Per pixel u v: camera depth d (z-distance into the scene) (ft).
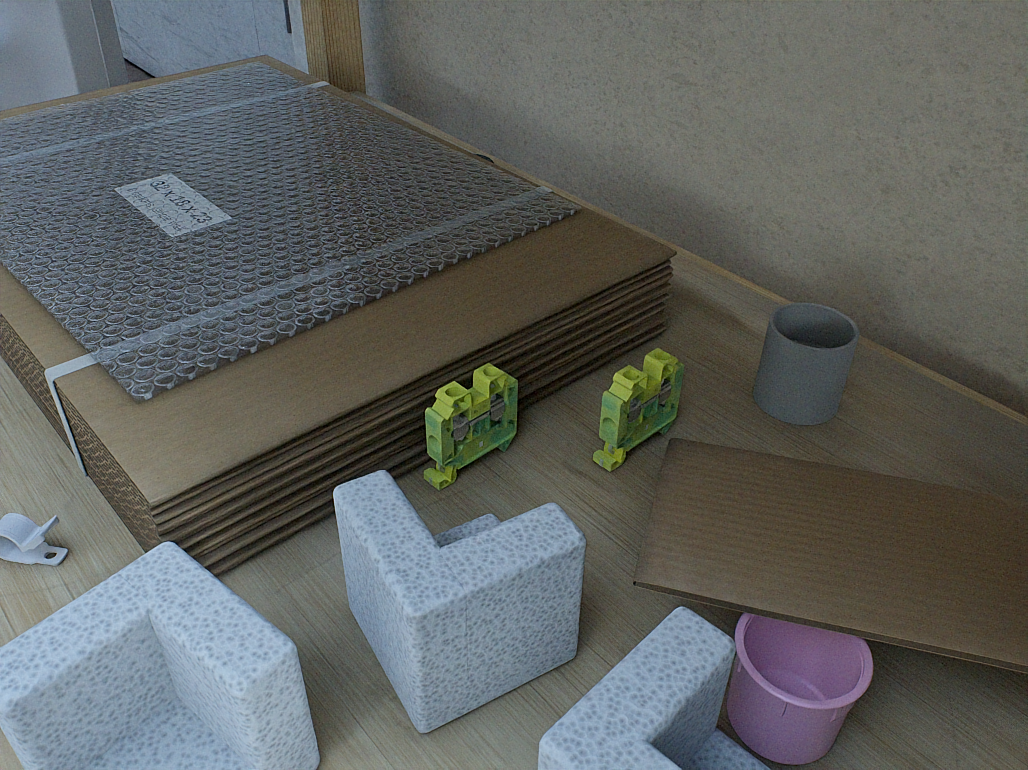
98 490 1.494
